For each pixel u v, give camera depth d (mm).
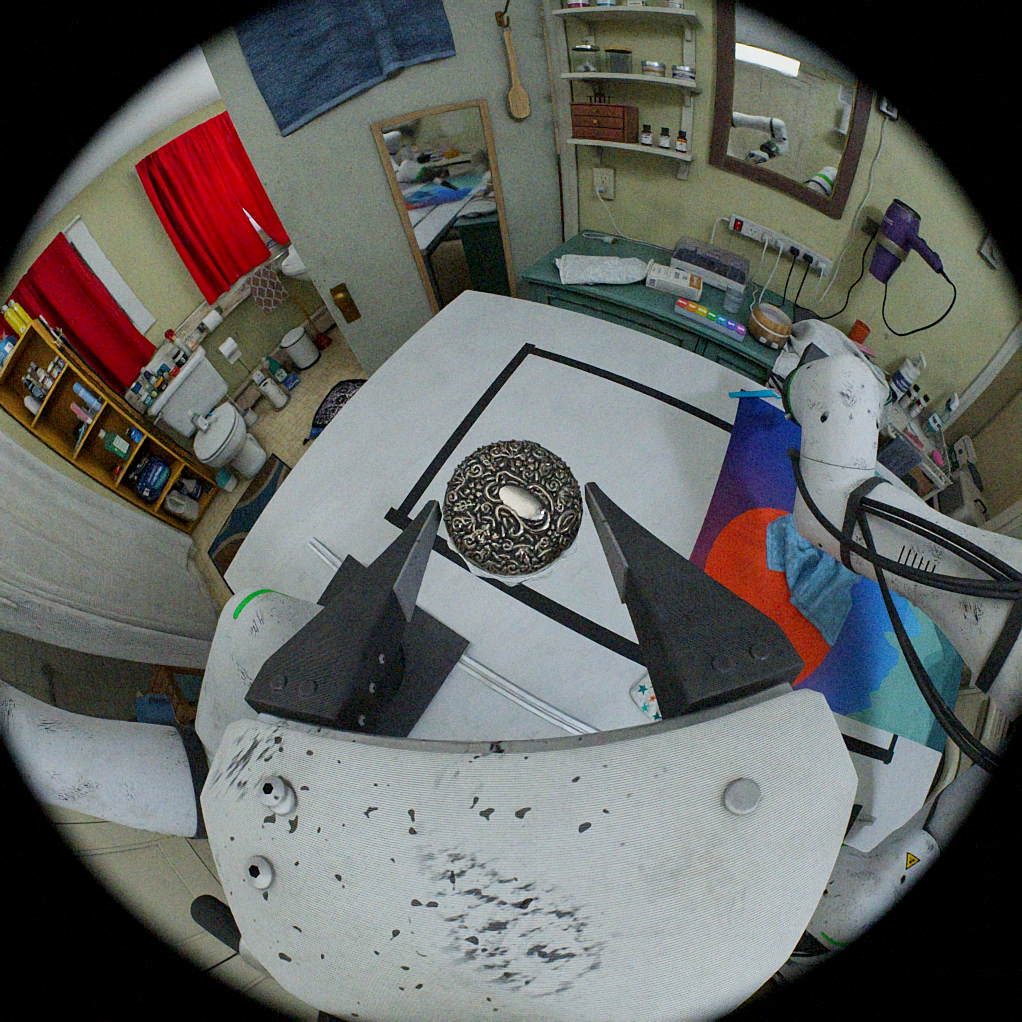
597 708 403
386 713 407
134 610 668
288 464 1709
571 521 127
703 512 499
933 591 110
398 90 375
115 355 862
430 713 426
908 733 217
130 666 1016
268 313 1654
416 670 431
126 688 866
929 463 457
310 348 1997
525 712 414
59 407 599
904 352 464
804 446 283
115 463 1011
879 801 176
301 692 56
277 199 517
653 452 556
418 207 745
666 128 423
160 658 698
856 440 215
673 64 243
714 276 678
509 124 571
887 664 304
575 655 439
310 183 529
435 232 845
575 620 460
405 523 559
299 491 623
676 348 661
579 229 958
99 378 733
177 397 1262
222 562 1487
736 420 562
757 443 535
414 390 691
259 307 1686
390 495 586
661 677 60
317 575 539
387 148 533
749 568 447
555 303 866
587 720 398
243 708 200
